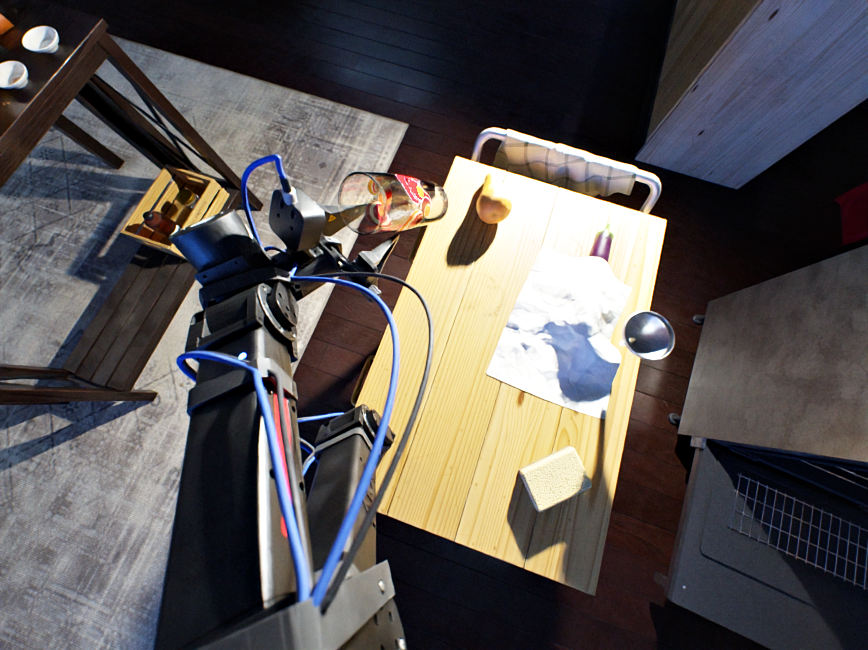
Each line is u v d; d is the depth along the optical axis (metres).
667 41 1.754
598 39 1.897
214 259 0.288
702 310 1.485
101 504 1.239
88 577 1.179
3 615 1.146
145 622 1.148
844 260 0.918
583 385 0.547
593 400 0.544
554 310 0.571
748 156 1.477
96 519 1.226
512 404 0.541
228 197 1.395
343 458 0.327
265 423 0.172
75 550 1.199
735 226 1.598
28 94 0.745
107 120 1.149
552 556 0.486
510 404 0.541
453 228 0.622
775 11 1.026
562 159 0.632
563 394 0.546
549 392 0.546
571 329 0.541
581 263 0.584
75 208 1.554
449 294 0.588
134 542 1.209
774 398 0.947
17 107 0.735
